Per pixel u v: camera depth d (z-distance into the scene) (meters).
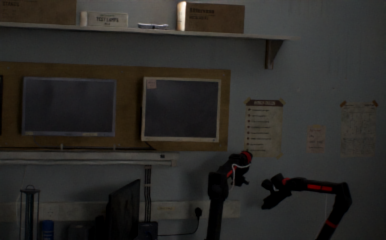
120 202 3.936
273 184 4.234
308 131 4.644
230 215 4.523
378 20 4.714
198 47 4.430
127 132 4.340
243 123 4.536
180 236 4.486
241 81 4.513
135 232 4.237
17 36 4.162
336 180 4.720
